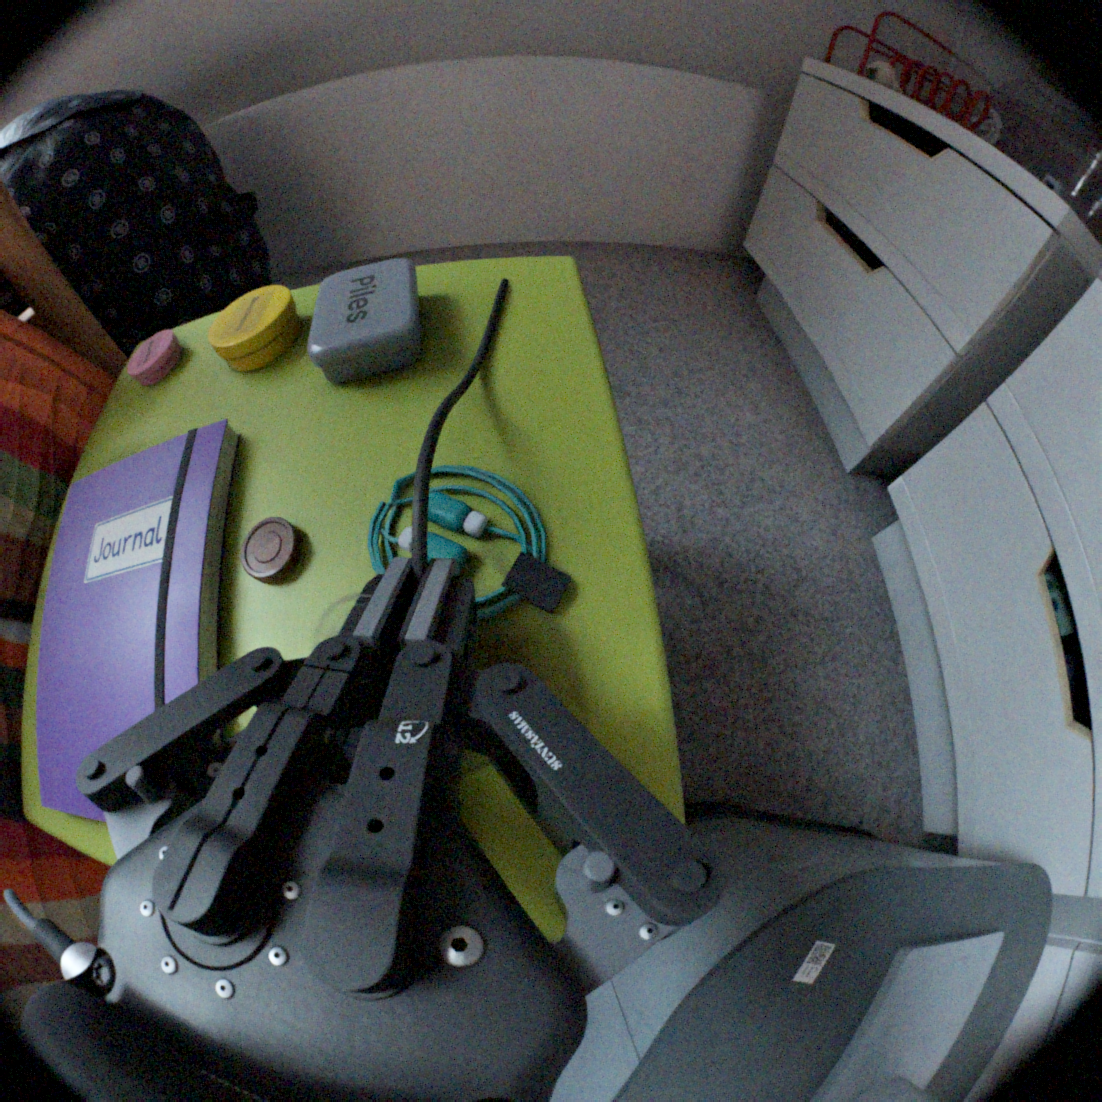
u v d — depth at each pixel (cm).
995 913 12.4
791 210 52.1
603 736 13.3
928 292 32.1
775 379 70.4
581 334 20.3
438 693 7.8
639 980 19.4
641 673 14.1
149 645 12.5
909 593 49.5
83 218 18.4
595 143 63.3
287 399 18.7
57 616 12.6
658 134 60.4
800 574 55.4
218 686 7.5
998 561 29.3
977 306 25.7
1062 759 17.4
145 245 26.4
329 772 7.0
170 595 13.3
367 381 19.0
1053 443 20.5
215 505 15.3
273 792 5.3
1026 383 22.3
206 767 6.9
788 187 50.3
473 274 22.6
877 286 40.3
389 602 10.4
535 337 20.2
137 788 5.2
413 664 8.5
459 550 14.8
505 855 11.7
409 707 7.5
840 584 54.8
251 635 14.2
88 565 13.6
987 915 12.5
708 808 41.5
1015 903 12.1
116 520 14.5
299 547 15.3
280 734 6.2
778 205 54.9
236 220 35.1
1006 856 20.4
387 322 17.1
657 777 12.7
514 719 7.3
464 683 8.7
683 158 65.4
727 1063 11.5
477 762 12.9
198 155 27.8
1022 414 23.8
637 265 83.5
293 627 14.4
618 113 56.5
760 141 58.2
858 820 41.5
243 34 25.2
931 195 25.1
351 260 84.4
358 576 15.3
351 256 83.4
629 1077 12.0
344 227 75.6
